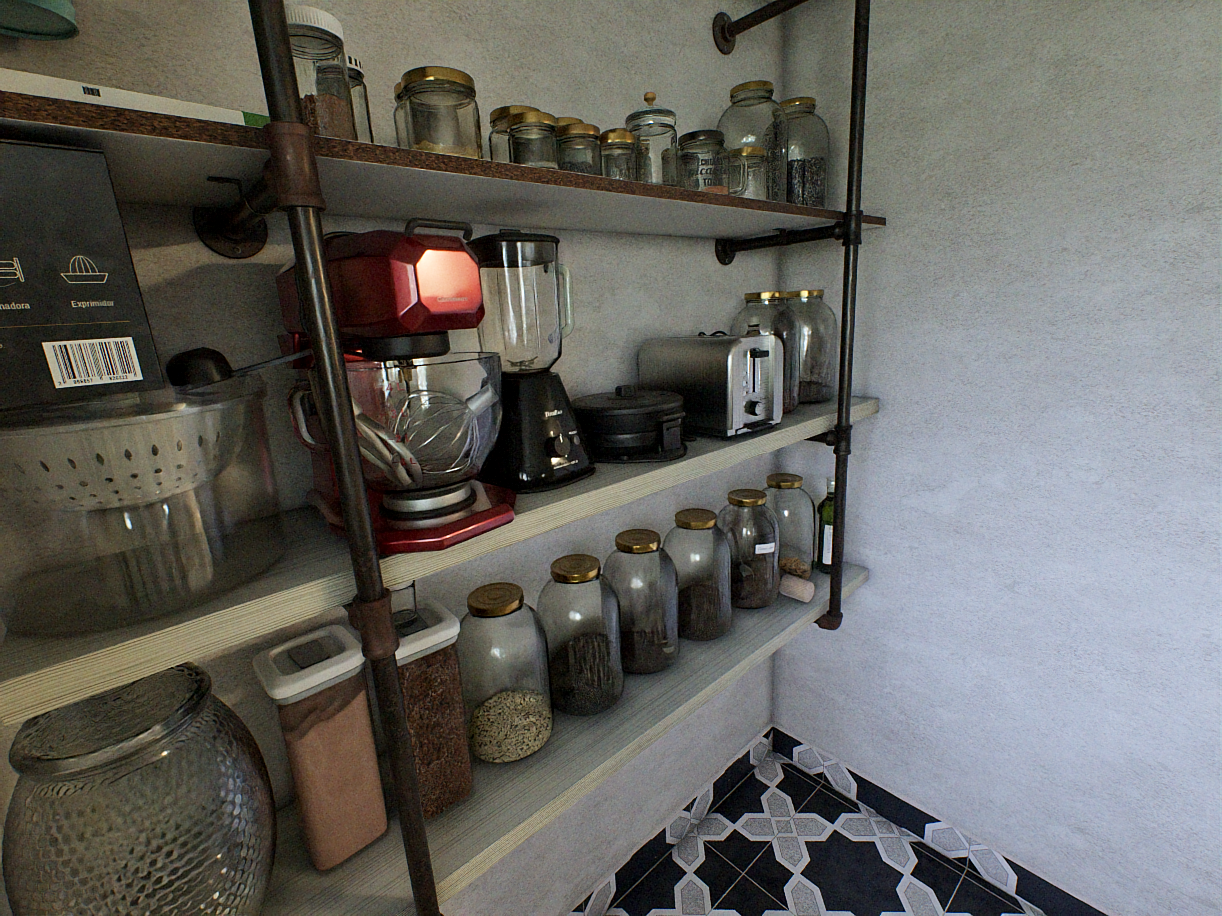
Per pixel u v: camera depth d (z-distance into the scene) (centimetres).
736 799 177.8
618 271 118.6
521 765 93.9
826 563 153.0
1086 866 131.4
